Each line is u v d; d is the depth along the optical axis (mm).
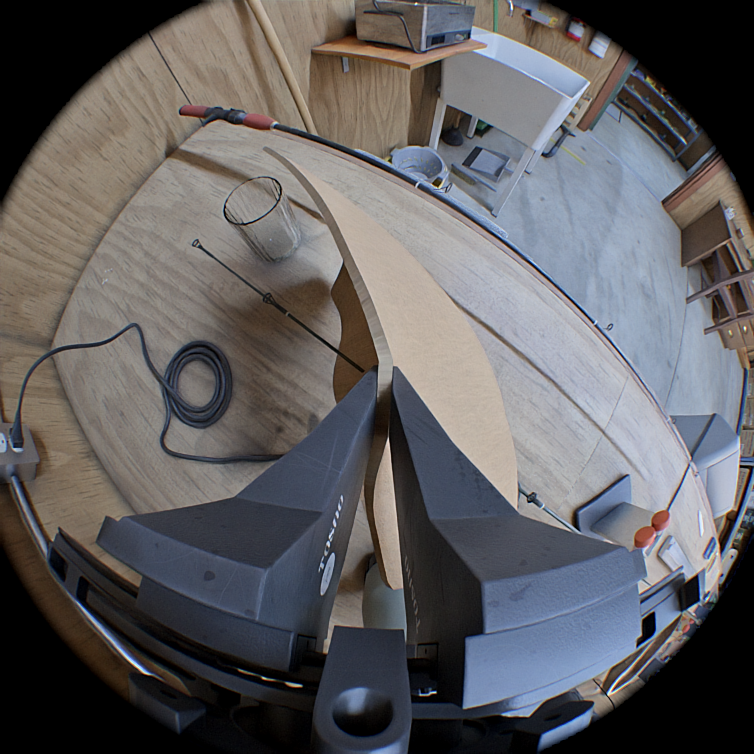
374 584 234
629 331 1221
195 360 339
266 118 260
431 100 983
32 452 160
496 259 341
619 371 323
